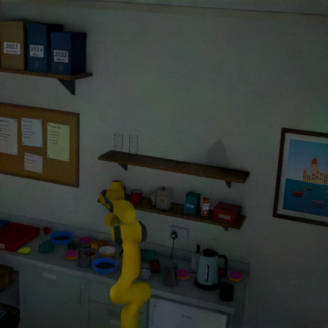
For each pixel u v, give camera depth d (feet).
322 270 12.239
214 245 13.014
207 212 12.345
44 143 13.948
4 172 14.565
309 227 12.113
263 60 11.616
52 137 13.816
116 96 12.996
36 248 13.451
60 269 12.630
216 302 11.507
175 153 12.812
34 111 13.829
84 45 12.836
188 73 12.252
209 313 11.500
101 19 12.673
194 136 12.551
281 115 11.754
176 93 12.460
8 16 13.505
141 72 12.635
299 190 11.969
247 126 12.068
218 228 12.876
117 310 12.432
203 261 11.934
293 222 12.213
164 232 13.399
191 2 11.859
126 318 10.560
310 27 11.138
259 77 11.728
